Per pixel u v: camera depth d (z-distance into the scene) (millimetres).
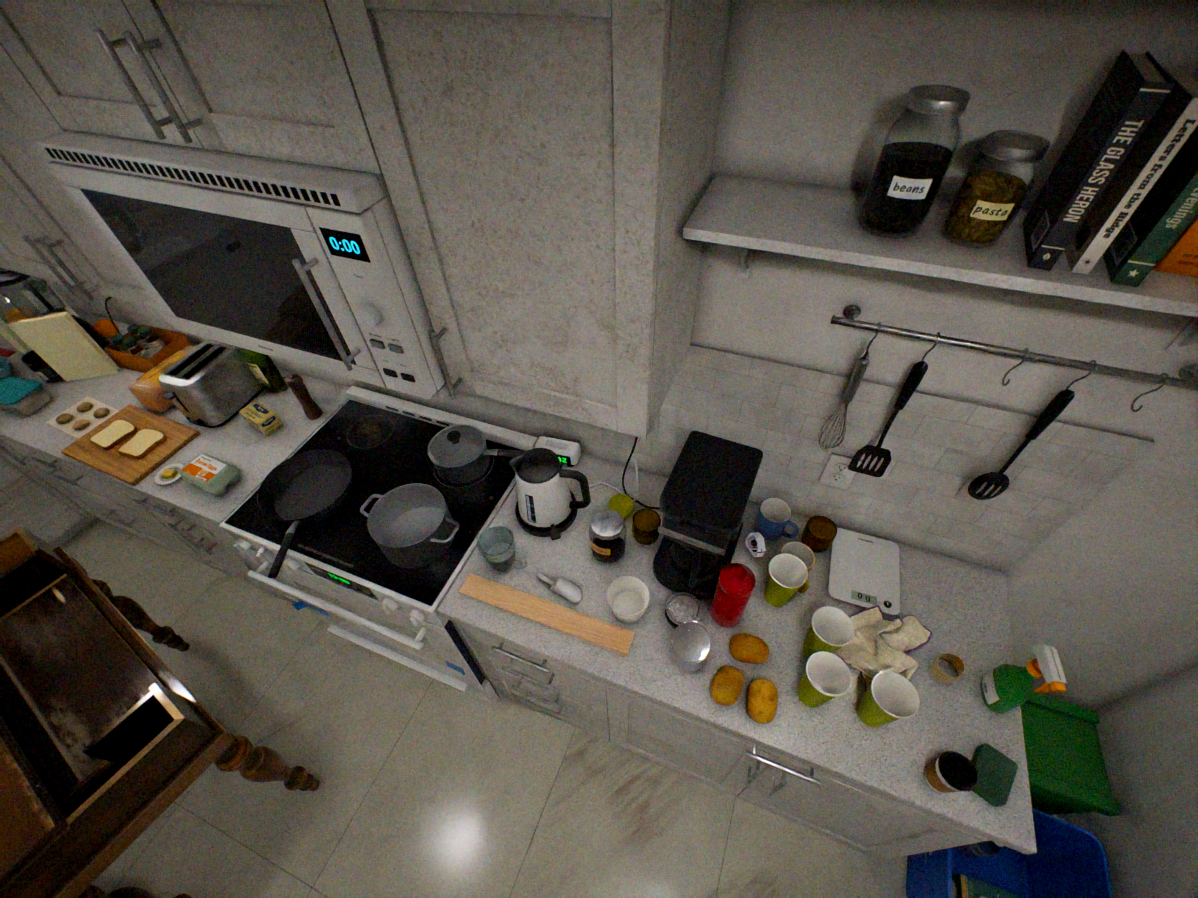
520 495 1418
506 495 1588
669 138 658
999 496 1202
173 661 2204
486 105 686
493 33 621
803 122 841
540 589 1380
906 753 1105
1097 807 1419
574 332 911
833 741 1124
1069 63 686
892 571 1362
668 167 687
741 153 906
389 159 791
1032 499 1175
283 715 2049
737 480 1180
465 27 628
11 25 888
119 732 1270
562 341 937
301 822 1816
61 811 1219
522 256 837
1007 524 1251
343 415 1837
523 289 885
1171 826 1309
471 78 668
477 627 1321
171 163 886
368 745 1969
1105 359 923
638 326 839
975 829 1021
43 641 1513
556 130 675
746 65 816
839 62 772
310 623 2296
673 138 674
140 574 2485
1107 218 640
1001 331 955
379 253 865
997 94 733
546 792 1851
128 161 919
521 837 1768
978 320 956
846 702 1174
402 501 1510
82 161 967
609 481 1611
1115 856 1439
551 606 1335
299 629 2279
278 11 700
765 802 1668
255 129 846
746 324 1142
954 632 1270
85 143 967
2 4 868
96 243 1292
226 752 1417
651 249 735
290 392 1935
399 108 735
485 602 1361
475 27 624
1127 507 1112
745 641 1222
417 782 1884
